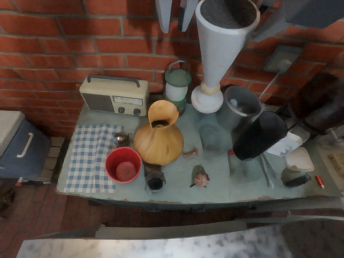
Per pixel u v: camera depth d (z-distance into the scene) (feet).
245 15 0.660
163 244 1.408
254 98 1.926
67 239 1.345
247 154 1.736
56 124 3.207
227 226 3.245
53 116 2.942
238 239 1.464
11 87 2.243
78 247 1.320
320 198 2.028
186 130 2.084
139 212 3.924
